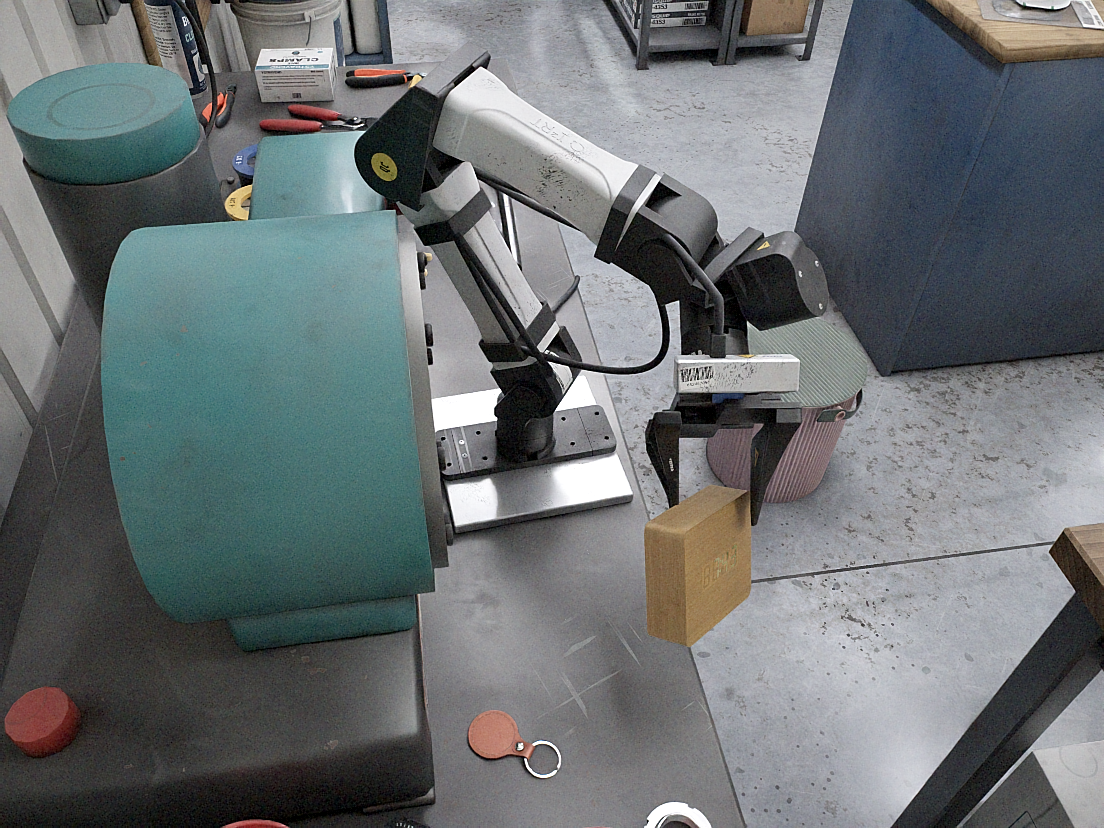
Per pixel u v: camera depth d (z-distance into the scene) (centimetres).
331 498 54.4
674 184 73.6
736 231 287.7
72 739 64.2
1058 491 211.7
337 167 86.9
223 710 66.2
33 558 90.0
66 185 72.5
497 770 75.4
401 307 55.0
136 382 52.1
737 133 334.2
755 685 174.9
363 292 55.3
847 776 162.5
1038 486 212.7
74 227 75.6
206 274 55.5
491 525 93.3
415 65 172.8
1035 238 212.7
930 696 173.9
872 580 192.8
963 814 126.3
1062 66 180.9
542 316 87.6
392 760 66.4
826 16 415.5
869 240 238.4
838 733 168.2
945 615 186.9
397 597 68.2
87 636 70.4
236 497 53.5
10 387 104.7
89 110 73.3
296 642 69.3
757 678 176.0
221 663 68.9
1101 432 225.8
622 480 96.8
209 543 54.5
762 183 309.0
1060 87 184.3
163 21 151.1
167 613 59.2
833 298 262.5
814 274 71.5
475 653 83.2
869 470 215.4
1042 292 226.1
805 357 193.6
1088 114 190.2
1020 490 211.7
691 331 74.6
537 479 96.7
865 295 243.5
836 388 187.0
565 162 71.2
